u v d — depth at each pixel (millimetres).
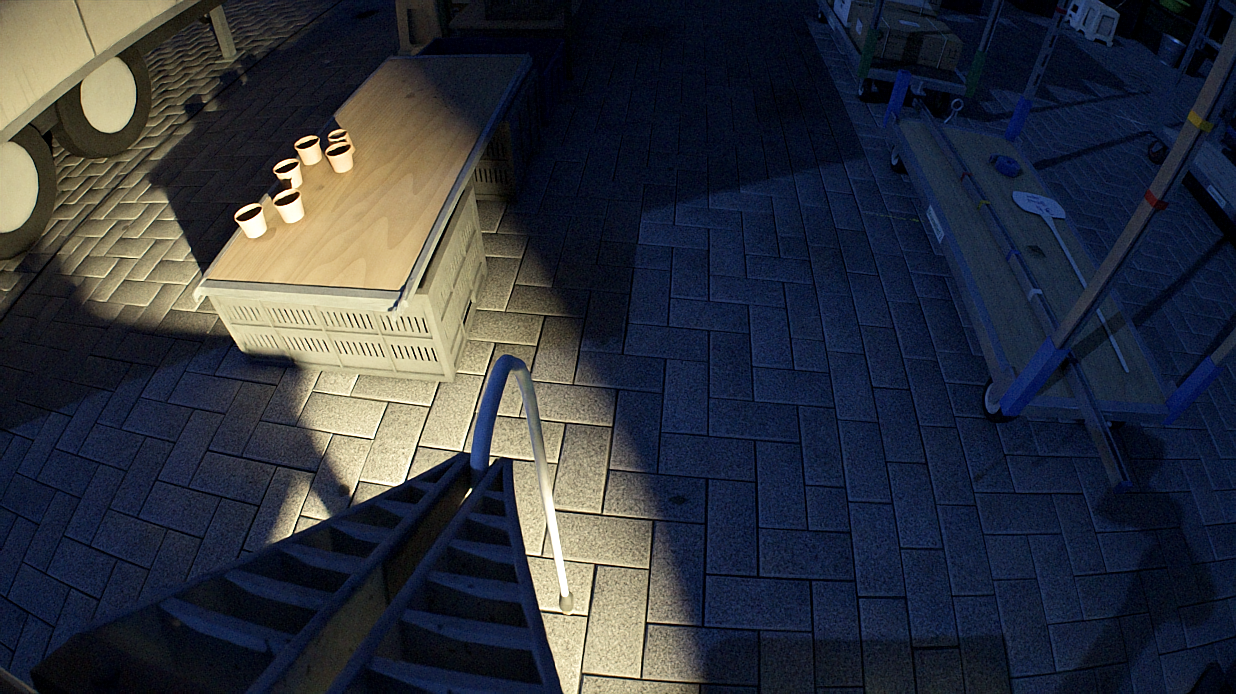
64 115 1837
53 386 1347
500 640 89
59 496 1121
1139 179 2364
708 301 1647
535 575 1117
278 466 1252
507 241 1793
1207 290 1799
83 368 1400
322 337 1348
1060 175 2274
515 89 1825
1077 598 1051
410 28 2670
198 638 79
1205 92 616
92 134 2014
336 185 1419
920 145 1914
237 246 1256
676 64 2740
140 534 1093
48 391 1333
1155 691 878
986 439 1344
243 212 1270
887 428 1369
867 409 1405
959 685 957
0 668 54
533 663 87
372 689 77
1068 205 2106
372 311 1259
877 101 2591
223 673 80
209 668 80
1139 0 4154
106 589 992
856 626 1050
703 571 1136
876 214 1951
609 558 1148
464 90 1781
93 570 1015
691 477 1282
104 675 58
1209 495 1195
